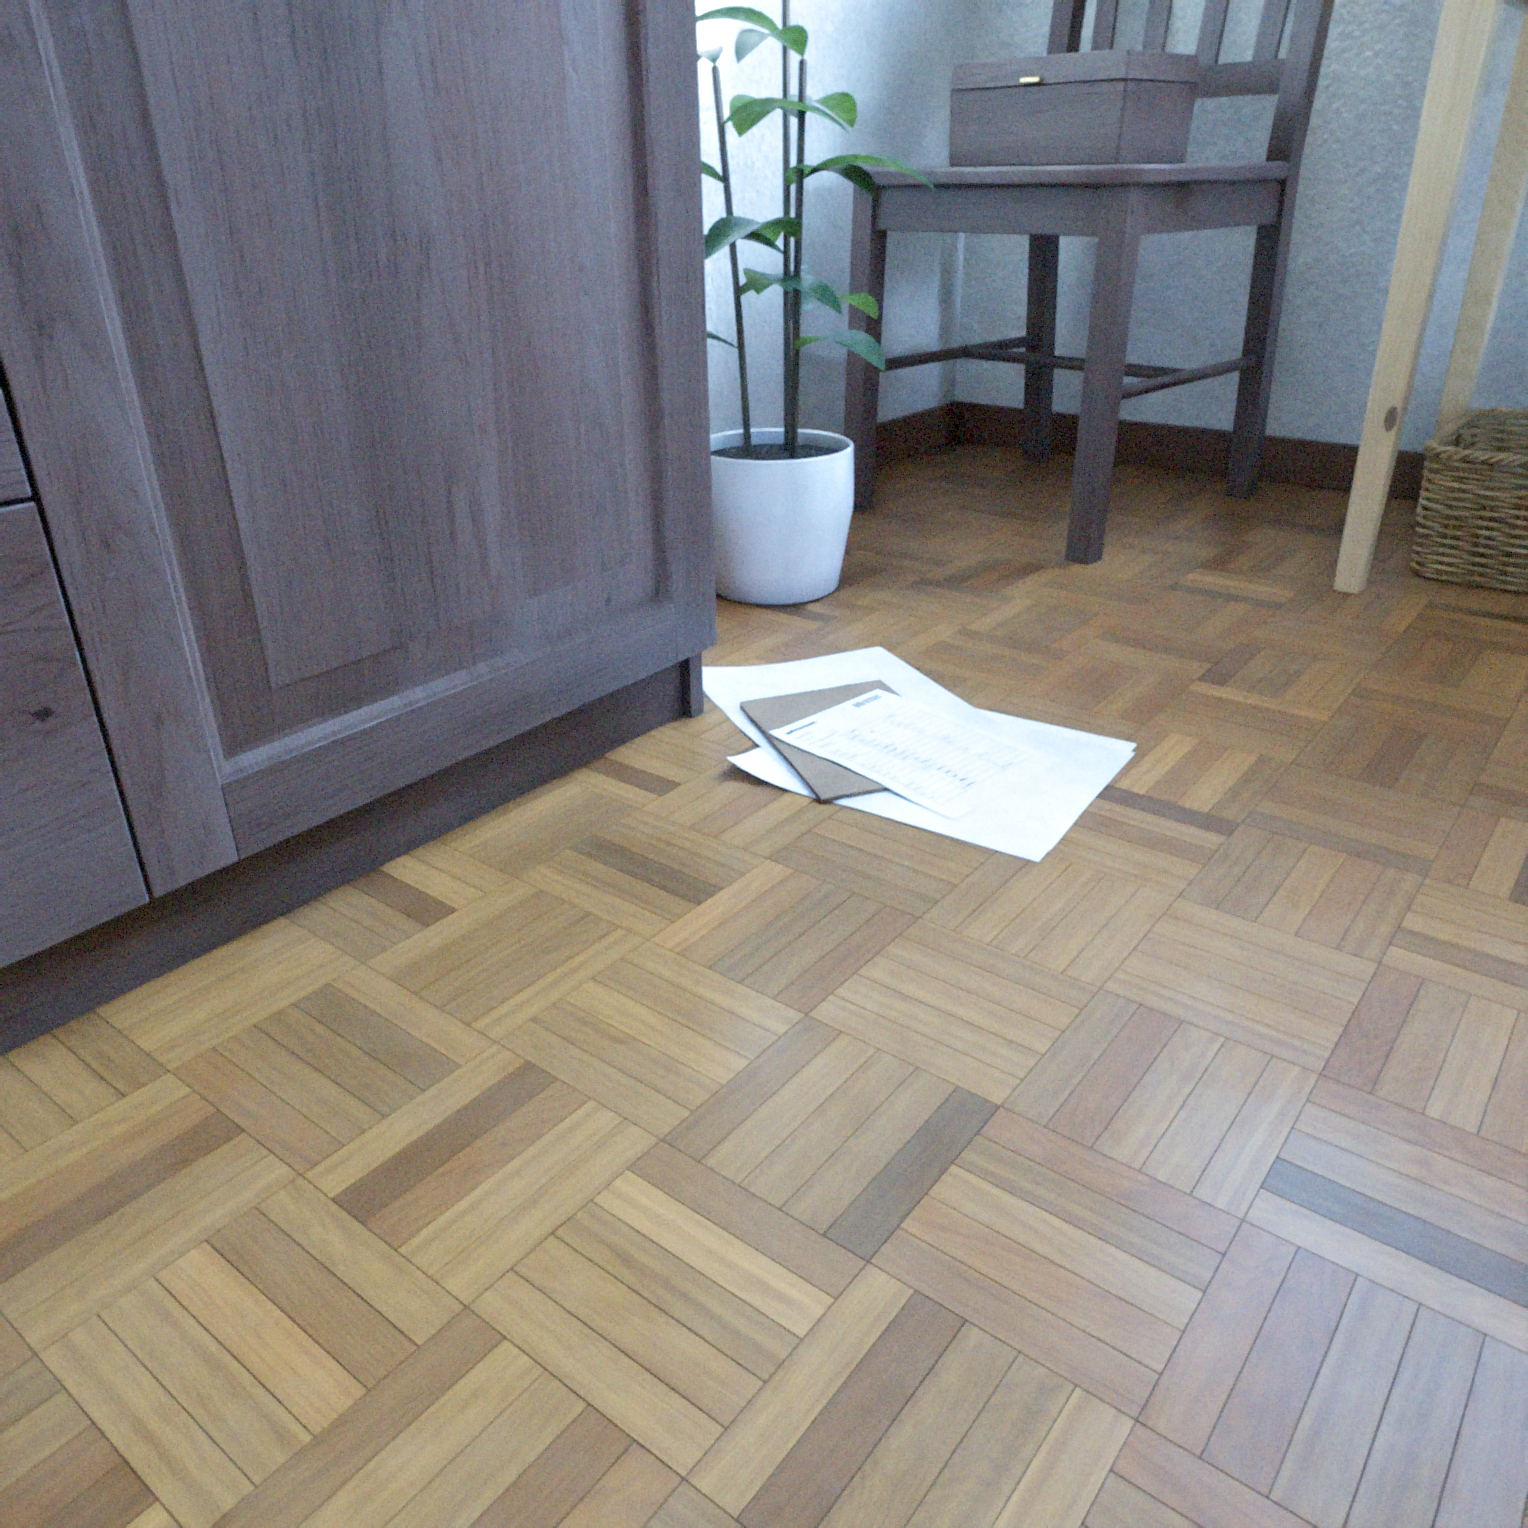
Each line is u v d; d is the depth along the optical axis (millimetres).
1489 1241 564
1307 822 923
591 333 867
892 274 1940
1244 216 1554
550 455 867
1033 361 1749
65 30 568
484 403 809
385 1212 589
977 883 851
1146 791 973
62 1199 600
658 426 950
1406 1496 457
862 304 1415
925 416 2113
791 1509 456
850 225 1819
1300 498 1805
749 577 1376
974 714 1108
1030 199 1434
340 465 736
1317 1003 725
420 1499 461
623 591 973
